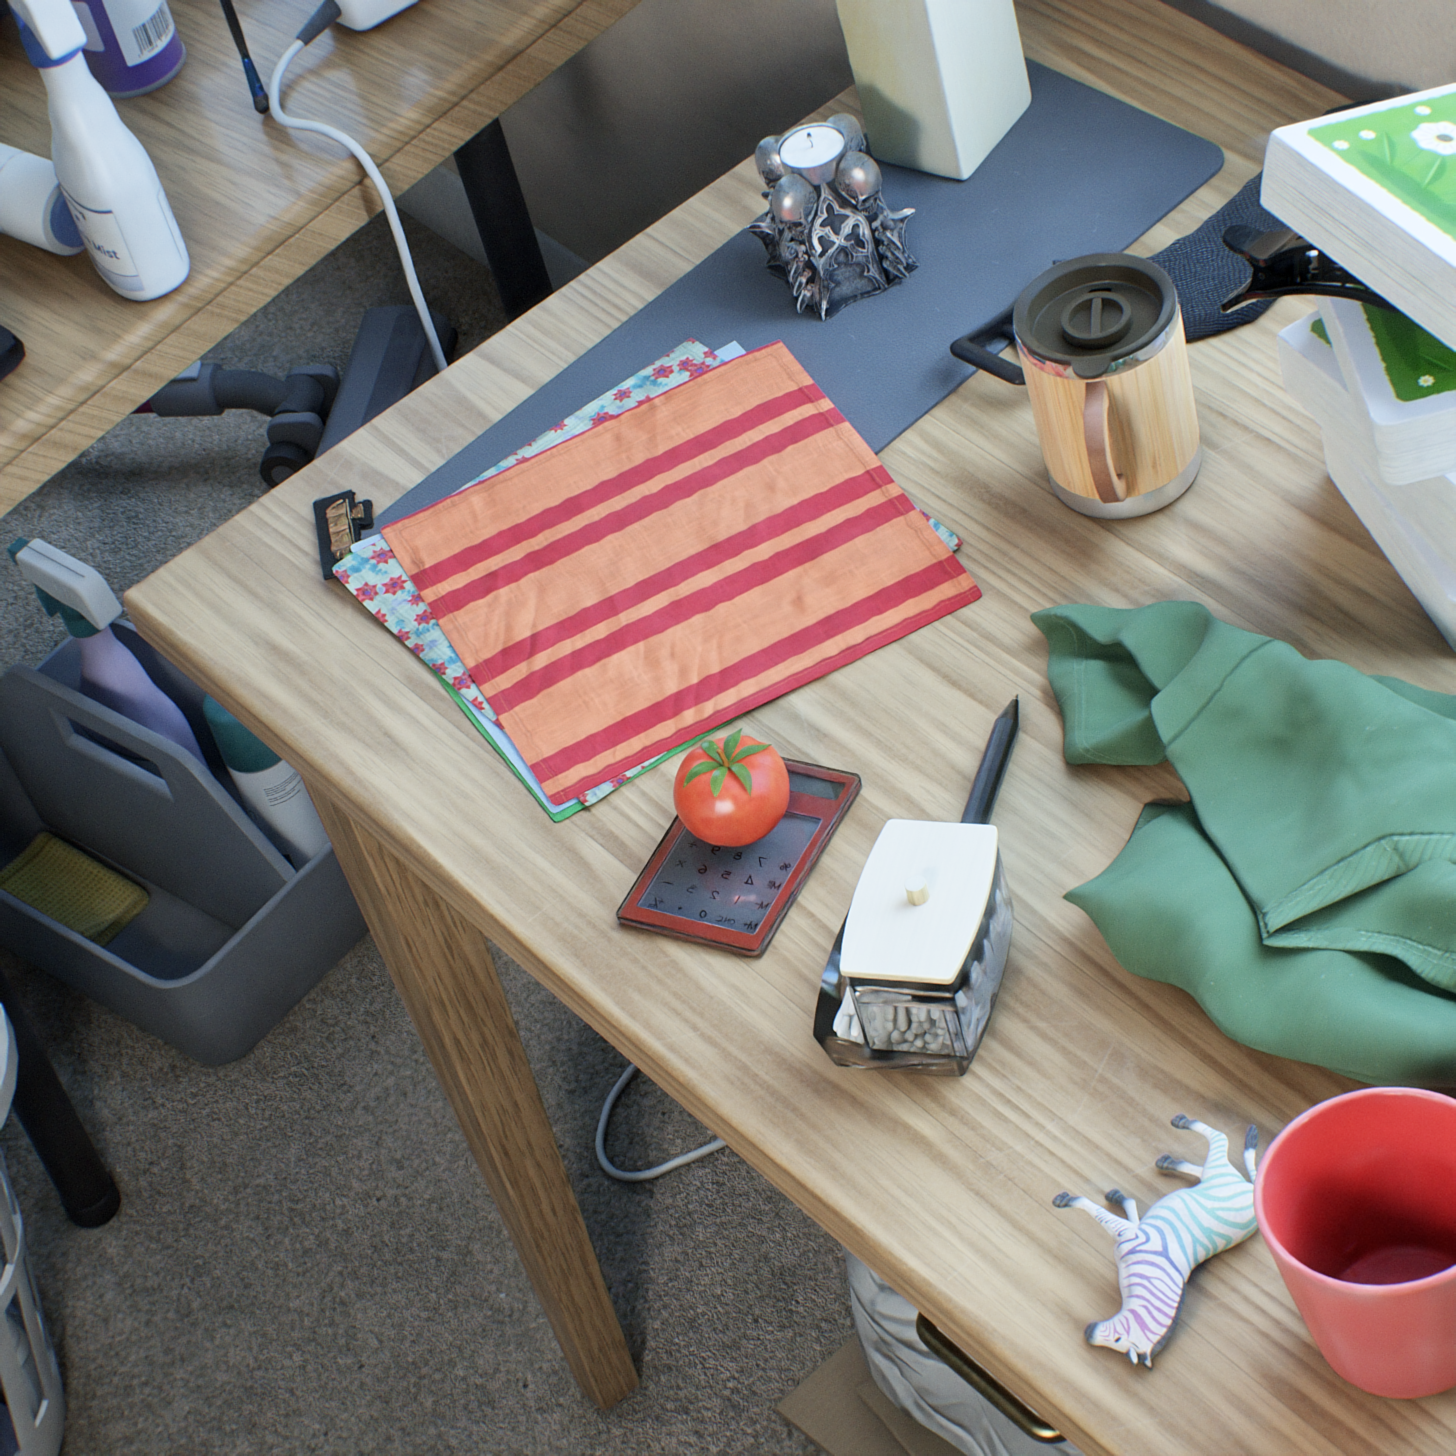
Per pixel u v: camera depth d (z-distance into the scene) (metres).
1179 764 1.954
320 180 2.530
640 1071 2.961
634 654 2.134
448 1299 2.855
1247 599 2.072
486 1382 2.799
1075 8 2.445
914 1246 1.838
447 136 2.589
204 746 3.270
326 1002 3.076
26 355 2.472
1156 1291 1.768
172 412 3.498
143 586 2.269
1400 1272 1.761
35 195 2.502
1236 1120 1.847
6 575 3.503
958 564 2.131
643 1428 2.743
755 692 2.098
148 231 2.447
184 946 3.146
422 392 2.332
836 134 2.265
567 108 3.326
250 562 2.263
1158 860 1.906
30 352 2.473
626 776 2.078
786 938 1.983
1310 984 1.831
